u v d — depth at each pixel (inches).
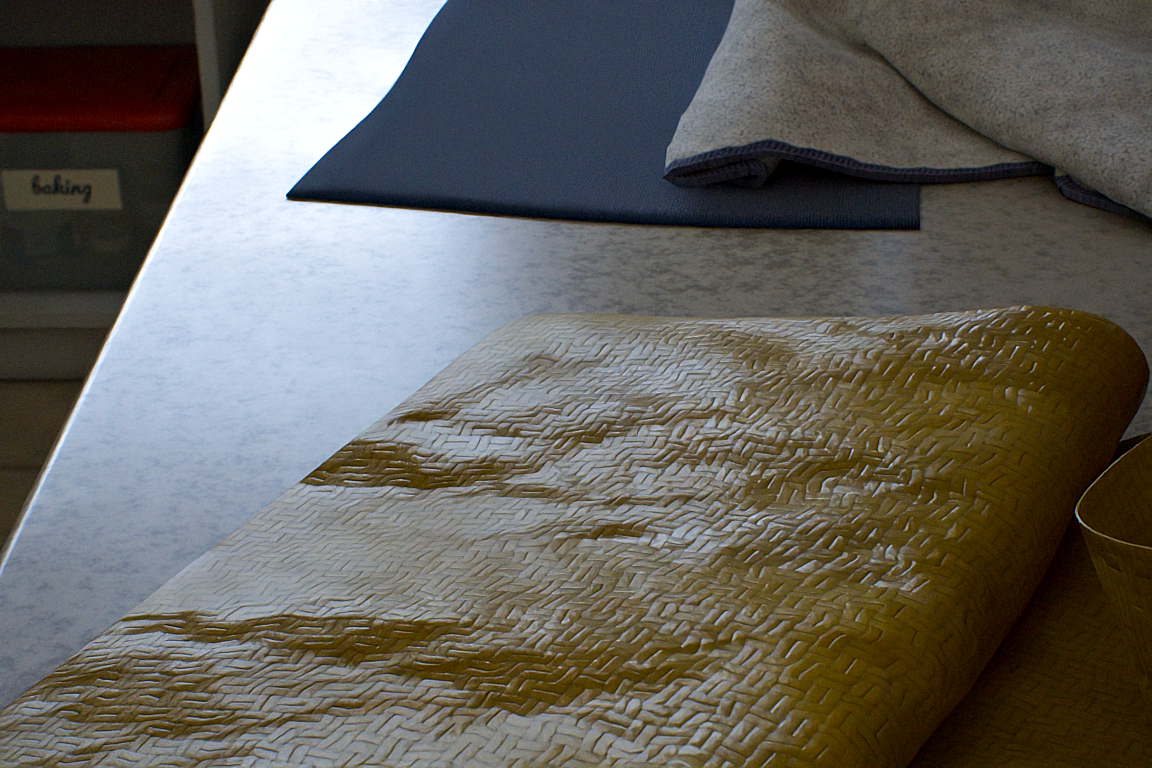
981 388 18.34
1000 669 16.82
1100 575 14.98
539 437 19.13
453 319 22.39
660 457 18.20
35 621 17.82
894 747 14.58
